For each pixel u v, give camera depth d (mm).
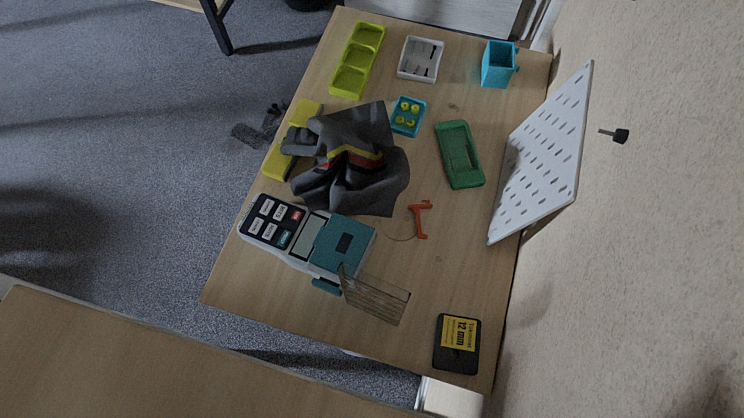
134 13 1961
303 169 681
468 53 778
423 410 1200
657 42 360
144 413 162
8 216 1560
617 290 309
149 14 1959
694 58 294
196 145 1685
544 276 481
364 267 618
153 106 1757
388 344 576
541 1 1734
